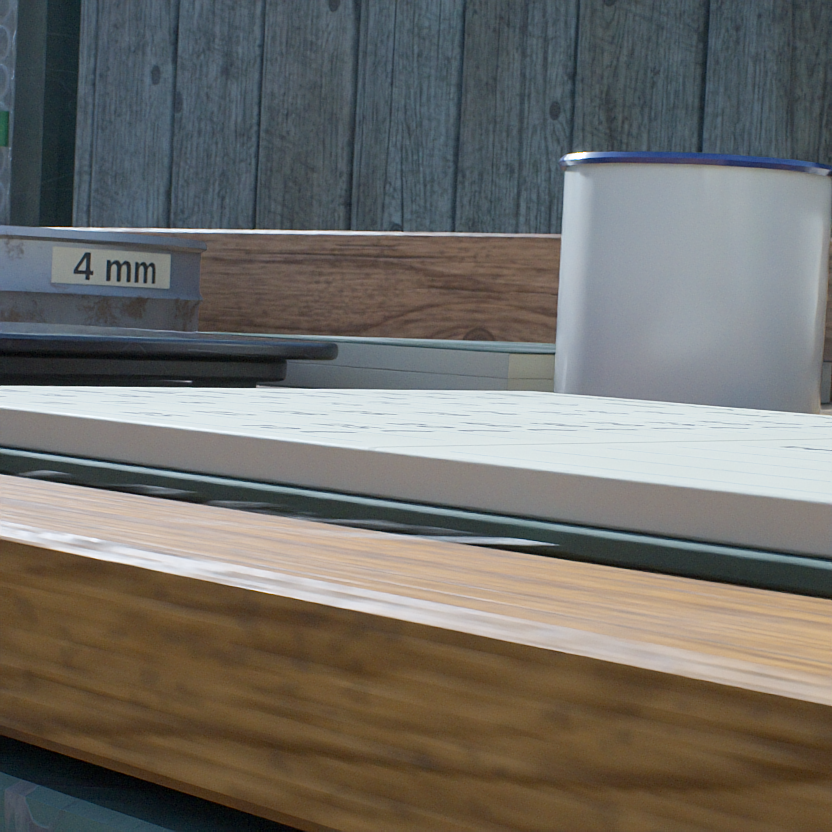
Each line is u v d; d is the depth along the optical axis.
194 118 2.304
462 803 0.213
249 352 0.674
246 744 0.237
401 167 2.075
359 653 0.224
